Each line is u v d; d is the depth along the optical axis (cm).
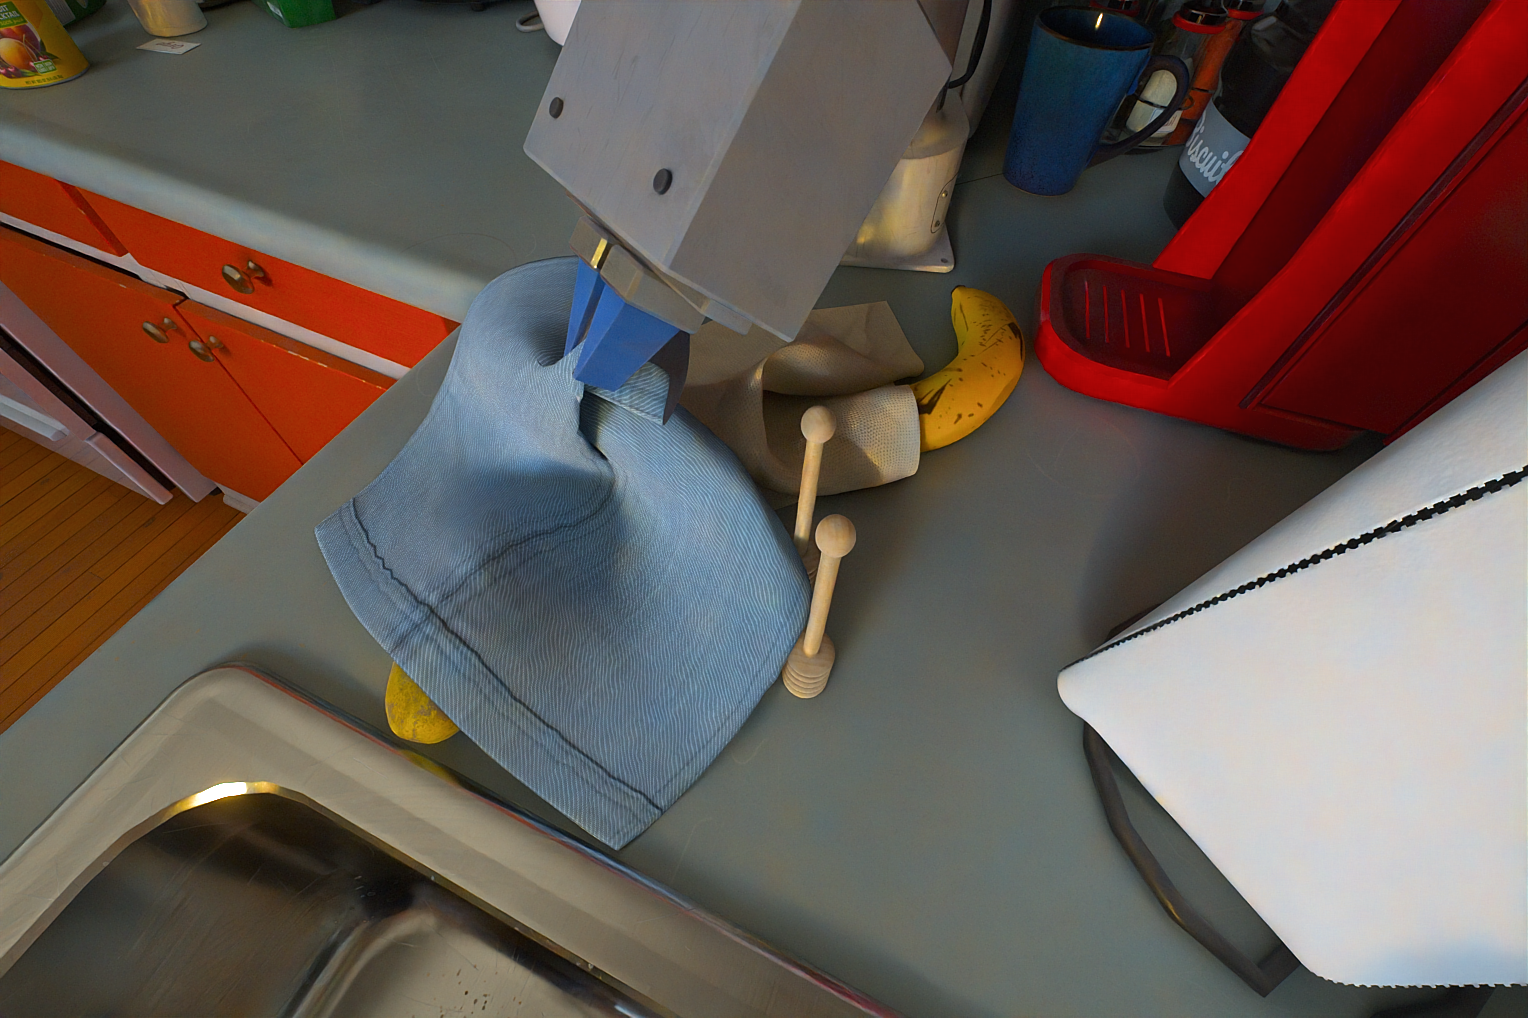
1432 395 30.6
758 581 24.9
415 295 43.6
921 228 43.6
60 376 100.4
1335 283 28.4
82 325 88.7
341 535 29.0
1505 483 14.5
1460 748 14.0
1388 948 17.0
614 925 20.8
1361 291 28.4
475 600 23.9
